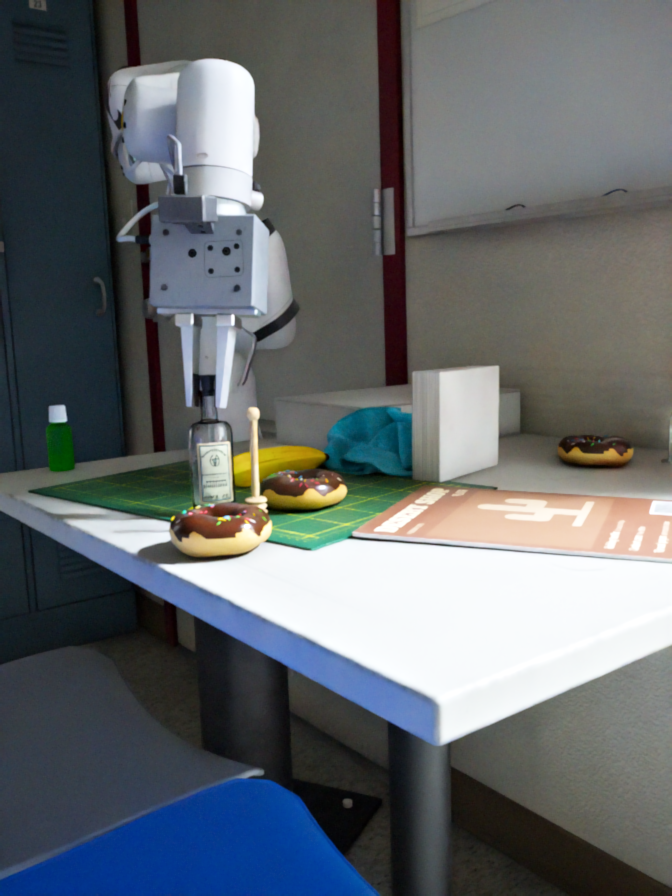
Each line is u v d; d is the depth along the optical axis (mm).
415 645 520
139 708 1117
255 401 1461
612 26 1147
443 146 1416
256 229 825
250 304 822
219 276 825
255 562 705
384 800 1694
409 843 1056
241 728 1481
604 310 1231
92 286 2456
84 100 2387
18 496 1004
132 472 1119
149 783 896
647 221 1160
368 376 1671
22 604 2435
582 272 1252
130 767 946
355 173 1628
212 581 659
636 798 1289
